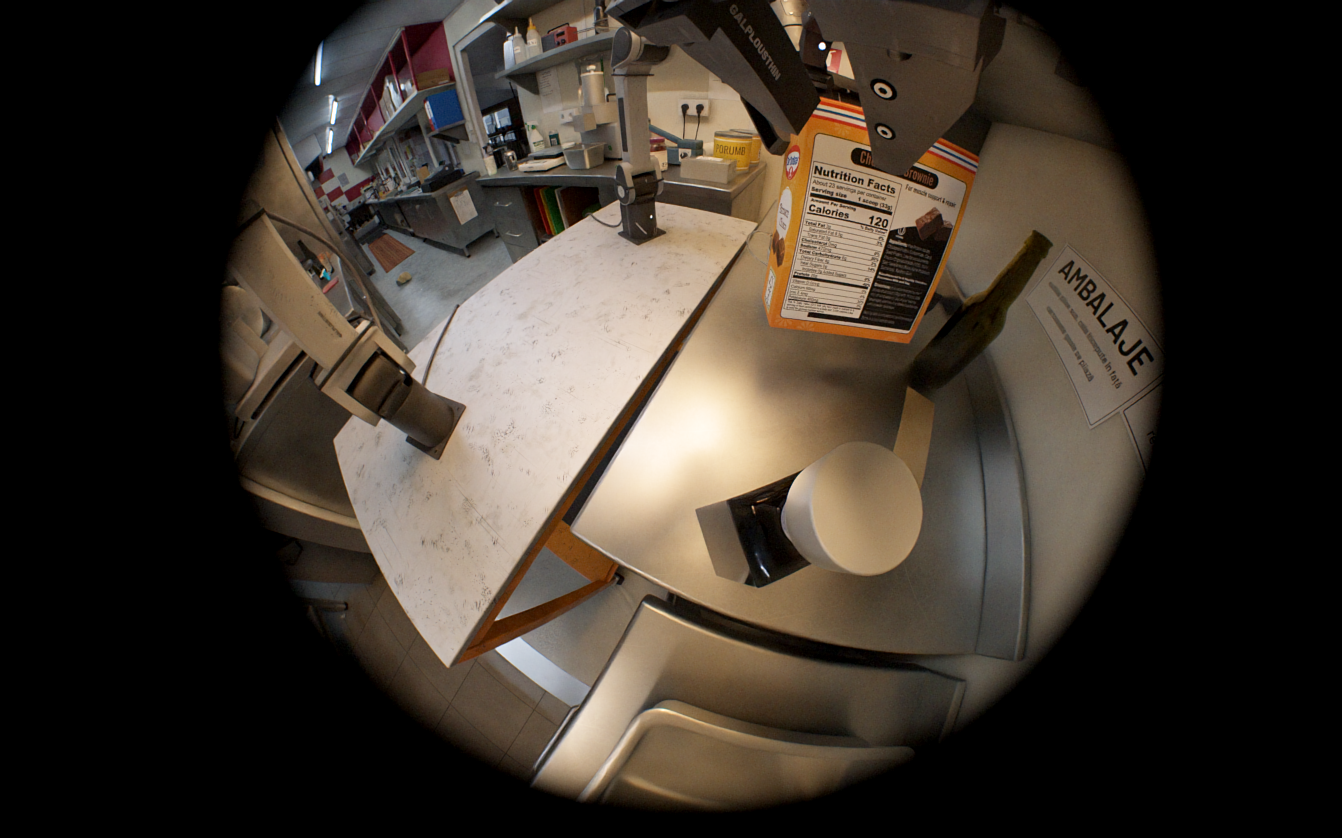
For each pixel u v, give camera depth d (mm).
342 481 392
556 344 385
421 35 782
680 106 1036
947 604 118
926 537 167
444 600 143
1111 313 75
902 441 237
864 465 65
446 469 243
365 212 3422
